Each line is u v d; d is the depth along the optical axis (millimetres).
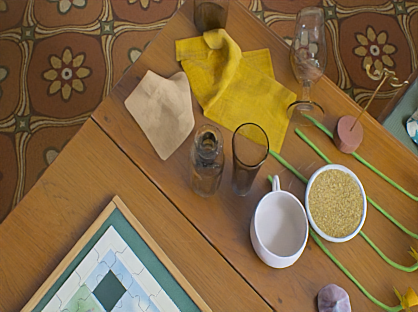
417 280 845
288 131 934
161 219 857
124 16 1920
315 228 827
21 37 1857
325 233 830
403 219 883
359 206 835
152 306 794
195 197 875
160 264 821
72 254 812
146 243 834
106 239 829
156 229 850
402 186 907
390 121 1287
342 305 780
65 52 1845
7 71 1801
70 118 1747
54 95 1776
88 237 824
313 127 940
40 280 808
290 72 982
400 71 1903
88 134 907
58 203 856
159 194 873
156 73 962
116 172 883
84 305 788
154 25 1913
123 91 944
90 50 1854
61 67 1820
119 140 906
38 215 847
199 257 837
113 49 1862
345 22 1973
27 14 1896
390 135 970
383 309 823
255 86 956
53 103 1765
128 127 917
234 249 845
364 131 943
